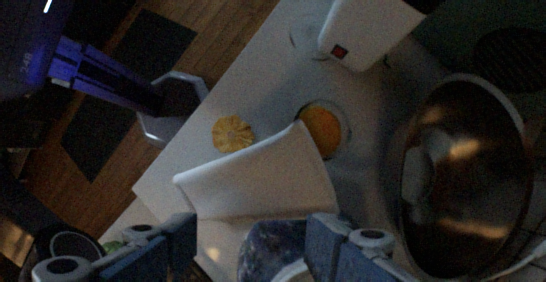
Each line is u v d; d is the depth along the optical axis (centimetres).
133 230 7.8
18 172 219.1
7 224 21.5
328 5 24.6
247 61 34.6
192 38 131.0
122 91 85.9
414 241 14.7
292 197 21.2
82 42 60.4
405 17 8.2
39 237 20.9
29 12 27.0
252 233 32.2
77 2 123.7
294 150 19.2
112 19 153.3
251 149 23.2
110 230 61.4
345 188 25.7
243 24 112.2
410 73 16.8
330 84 26.7
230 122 36.8
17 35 27.6
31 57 31.8
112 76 77.0
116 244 54.1
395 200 14.2
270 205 23.7
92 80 69.6
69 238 22.9
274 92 32.4
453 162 11.2
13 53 28.5
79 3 125.2
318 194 18.8
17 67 30.4
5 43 26.6
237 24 114.2
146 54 150.3
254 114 34.5
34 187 230.7
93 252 23.2
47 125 196.6
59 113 192.9
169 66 140.7
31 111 167.8
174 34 137.7
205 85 109.8
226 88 37.1
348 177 25.4
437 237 11.6
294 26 29.1
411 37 15.2
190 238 9.5
